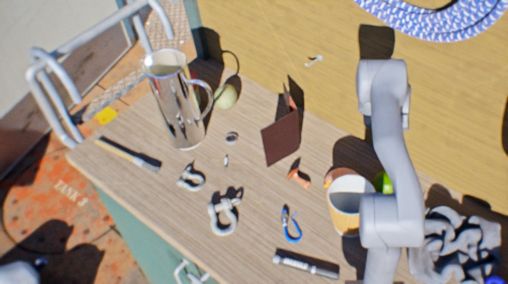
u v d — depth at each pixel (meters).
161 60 1.242
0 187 2.298
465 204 1.211
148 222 1.221
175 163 1.321
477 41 0.941
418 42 1.030
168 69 1.267
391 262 0.729
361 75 0.772
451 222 1.154
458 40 0.922
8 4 2.096
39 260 1.925
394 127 0.686
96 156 1.345
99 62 2.668
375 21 1.068
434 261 1.111
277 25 1.280
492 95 0.994
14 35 2.160
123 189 1.273
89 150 1.360
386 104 0.724
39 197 2.249
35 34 2.257
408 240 0.638
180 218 1.213
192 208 1.230
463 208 1.204
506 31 0.891
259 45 1.381
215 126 1.400
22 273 1.859
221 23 1.432
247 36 1.391
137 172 1.306
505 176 1.103
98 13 2.572
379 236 0.636
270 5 1.250
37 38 2.272
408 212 0.632
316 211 1.213
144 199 1.252
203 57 1.572
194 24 1.488
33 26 2.236
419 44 1.031
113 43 2.727
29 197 2.251
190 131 1.304
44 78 1.362
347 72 1.221
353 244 1.153
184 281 1.482
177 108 1.237
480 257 1.094
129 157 1.322
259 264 1.129
